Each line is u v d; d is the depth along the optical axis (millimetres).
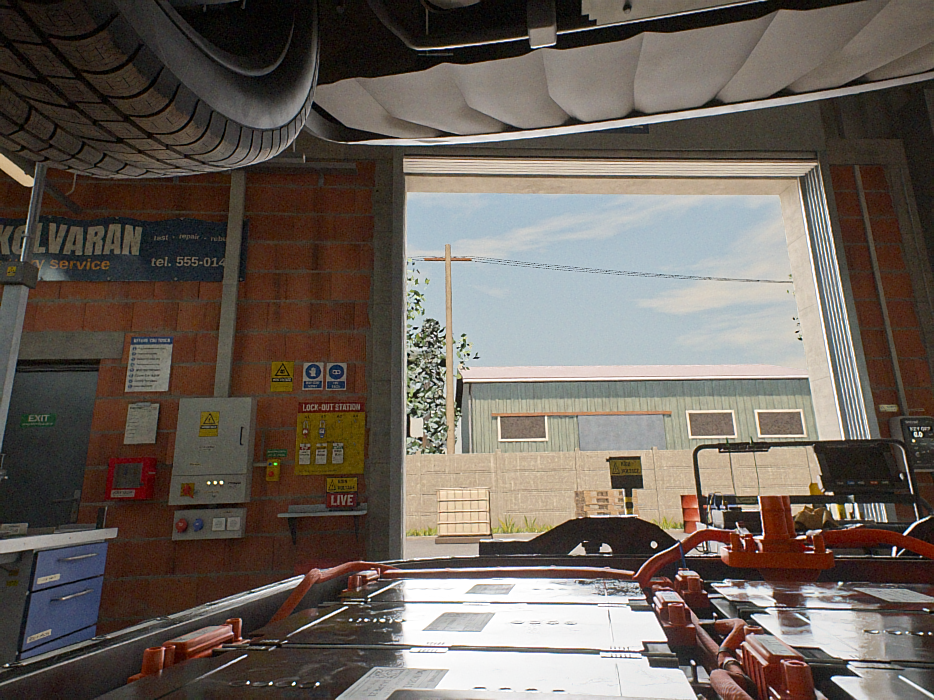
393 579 795
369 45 1181
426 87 1245
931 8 1089
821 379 4907
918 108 5226
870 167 5329
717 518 2099
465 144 4762
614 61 1188
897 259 5122
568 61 1173
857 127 5541
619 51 1148
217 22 981
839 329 4740
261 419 4435
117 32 591
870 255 5095
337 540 4263
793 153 4968
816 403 4973
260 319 4620
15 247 4615
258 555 4205
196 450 4204
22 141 703
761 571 848
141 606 4080
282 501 4302
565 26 1050
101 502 4226
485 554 1079
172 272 4650
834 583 696
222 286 4666
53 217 4688
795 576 834
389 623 522
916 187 5237
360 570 862
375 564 875
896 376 4828
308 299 4686
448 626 502
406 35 1066
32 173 4141
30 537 2432
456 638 461
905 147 5357
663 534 1029
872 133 5535
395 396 4230
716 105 1464
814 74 1346
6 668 408
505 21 1445
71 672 427
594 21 1042
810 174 5119
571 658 399
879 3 1064
